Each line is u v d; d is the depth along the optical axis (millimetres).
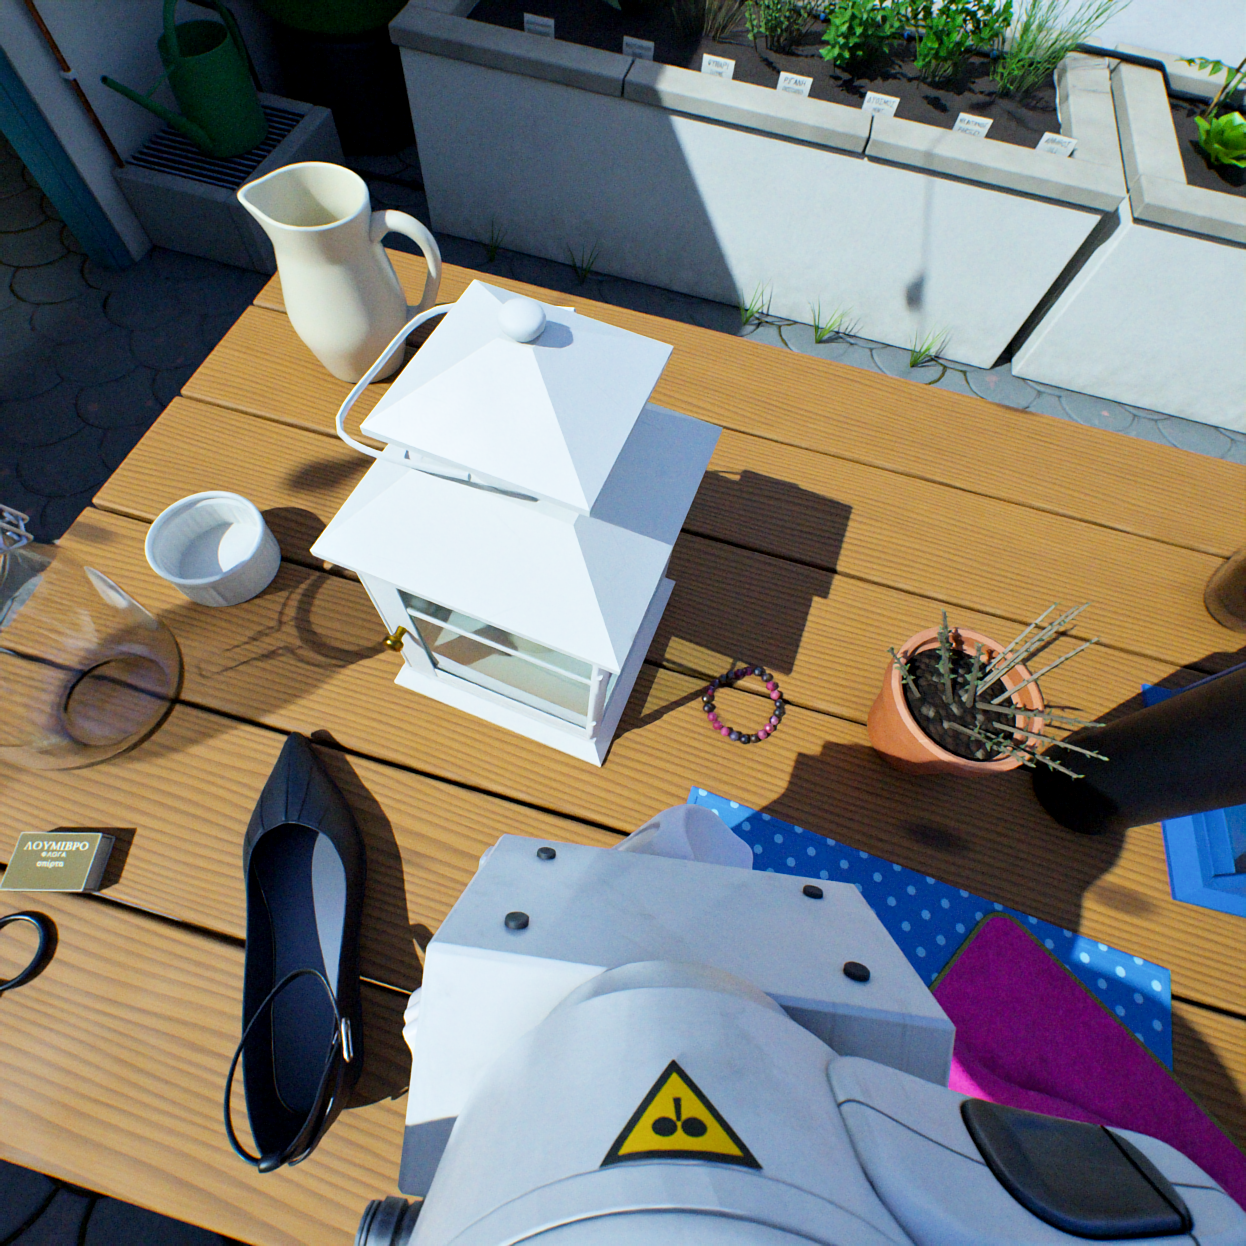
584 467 293
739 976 153
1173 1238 94
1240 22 1671
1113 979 480
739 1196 78
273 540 574
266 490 617
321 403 669
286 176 568
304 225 606
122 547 579
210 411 654
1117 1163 106
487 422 294
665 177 1646
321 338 616
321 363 694
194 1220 386
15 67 1404
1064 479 699
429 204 1881
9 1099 404
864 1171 91
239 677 534
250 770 502
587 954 154
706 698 548
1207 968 490
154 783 493
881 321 1822
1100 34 1757
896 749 503
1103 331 1686
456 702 530
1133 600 635
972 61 1751
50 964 437
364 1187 398
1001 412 737
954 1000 464
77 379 1607
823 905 197
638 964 146
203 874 468
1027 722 473
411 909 468
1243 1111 450
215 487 614
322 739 520
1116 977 481
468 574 345
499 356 292
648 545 365
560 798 510
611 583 343
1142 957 490
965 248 1603
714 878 207
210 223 1715
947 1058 144
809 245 1696
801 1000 147
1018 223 1526
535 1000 149
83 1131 400
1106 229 1565
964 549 648
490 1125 102
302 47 1871
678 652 574
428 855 485
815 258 1721
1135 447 728
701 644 579
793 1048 111
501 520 336
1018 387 1845
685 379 723
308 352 699
